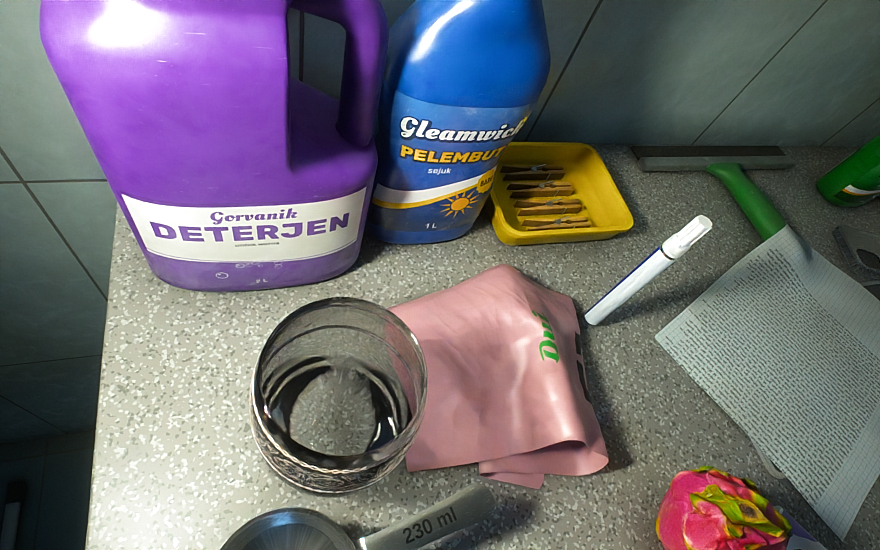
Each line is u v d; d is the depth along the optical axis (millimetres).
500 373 345
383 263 404
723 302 468
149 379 314
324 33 367
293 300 368
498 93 289
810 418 418
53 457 986
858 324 497
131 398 306
